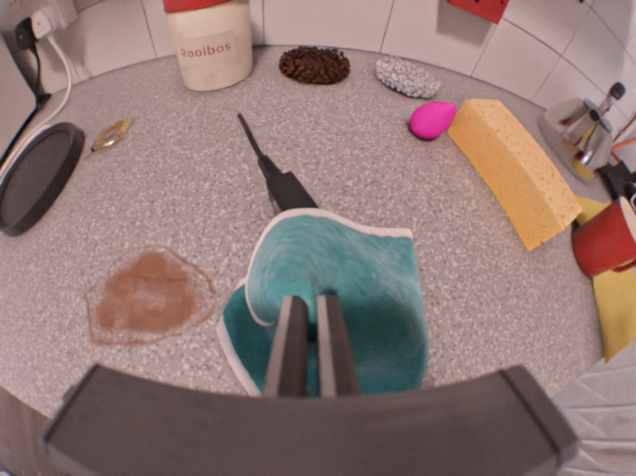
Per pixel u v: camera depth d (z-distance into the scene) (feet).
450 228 0.716
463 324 0.591
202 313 0.550
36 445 1.539
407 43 1.126
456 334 0.578
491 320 0.599
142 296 0.546
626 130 1.190
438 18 0.945
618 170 0.984
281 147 0.788
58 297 0.495
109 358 0.462
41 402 0.340
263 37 1.100
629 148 1.276
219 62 0.800
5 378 0.315
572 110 0.867
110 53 0.923
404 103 0.979
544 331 0.590
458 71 1.253
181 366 0.489
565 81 1.063
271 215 0.678
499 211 0.774
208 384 0.481
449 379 0.526
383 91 1.004
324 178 0.747
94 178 0.683
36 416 1.847
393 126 0.893
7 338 0.381
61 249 0.559
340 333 0.236
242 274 0.602
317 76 0.927
